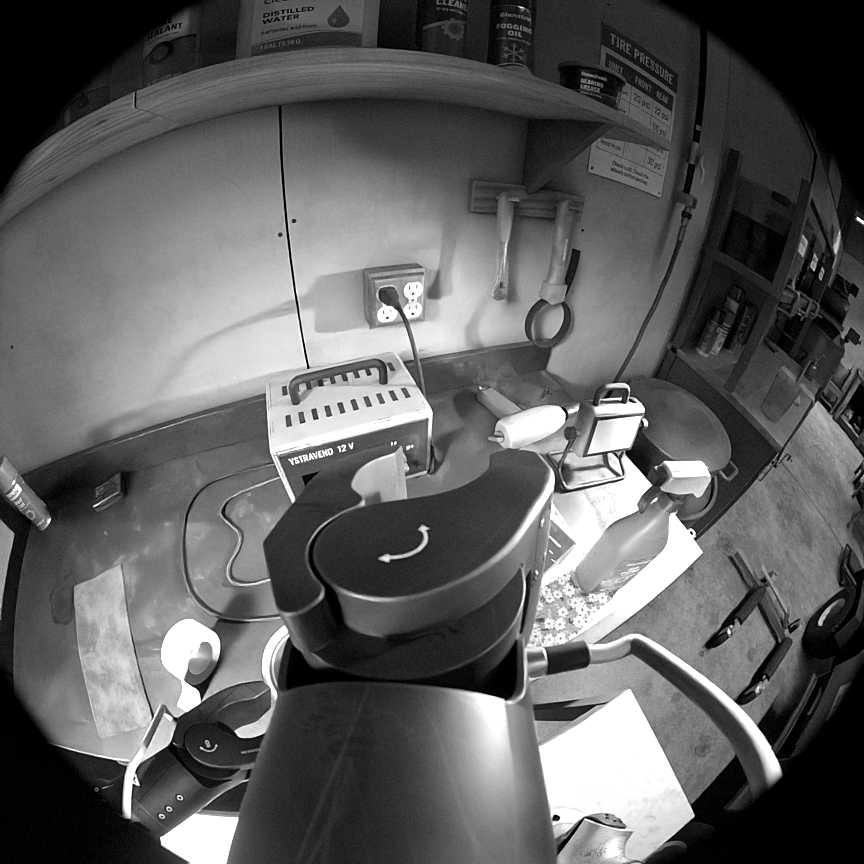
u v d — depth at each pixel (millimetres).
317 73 189
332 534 86
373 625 67
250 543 496
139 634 343
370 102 340
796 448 2044
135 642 331
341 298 566
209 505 537
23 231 179
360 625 68
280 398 507
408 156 427
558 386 832
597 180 549
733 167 530
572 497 593
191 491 553
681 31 218
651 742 279
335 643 65
